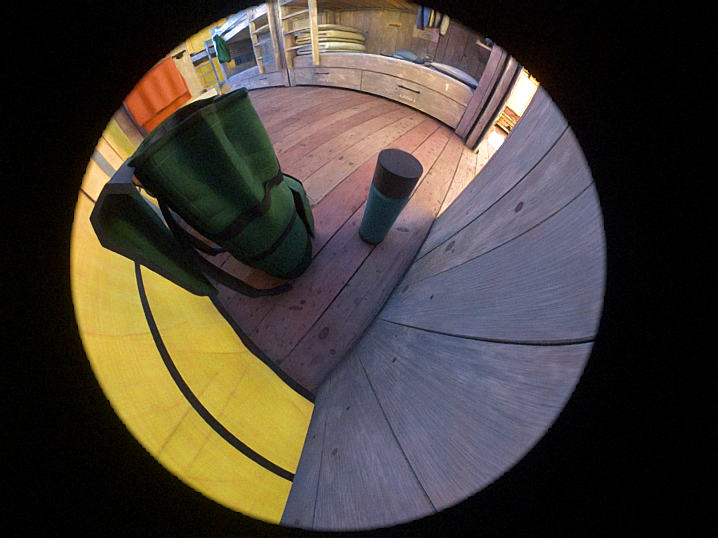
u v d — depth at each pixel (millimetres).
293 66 781
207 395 121
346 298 411
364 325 391
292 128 665
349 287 420
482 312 88
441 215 438
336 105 780
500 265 92
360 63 595
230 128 83
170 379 86
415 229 472
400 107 820
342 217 481
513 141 99
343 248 451
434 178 550
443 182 546
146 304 126
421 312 195
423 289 243
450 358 89
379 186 245
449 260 210
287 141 620
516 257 73
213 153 77
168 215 92
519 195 85
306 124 676
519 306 53
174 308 200
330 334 384
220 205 118
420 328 170
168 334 142
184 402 77
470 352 75
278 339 377
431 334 139
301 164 559
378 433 78
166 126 75
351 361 303
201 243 262
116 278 73
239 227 151
